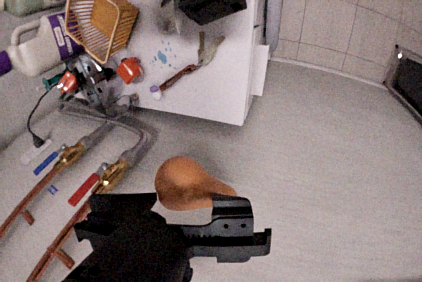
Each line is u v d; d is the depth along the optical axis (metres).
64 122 0.512
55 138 0.443
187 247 0.109
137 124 0.485
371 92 0.748
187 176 0.180
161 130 0.460
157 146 0.412
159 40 0.341
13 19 0.305
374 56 0.814
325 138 0.432
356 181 0.317
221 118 0.418
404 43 0.649
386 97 0.722
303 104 0.579
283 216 0.273
